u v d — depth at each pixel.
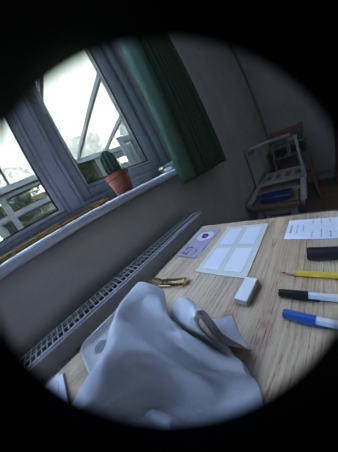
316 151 1.725
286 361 0.115
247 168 1.292
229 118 1.163
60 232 0.354
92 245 0.435
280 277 0.200
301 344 0.120
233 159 1.110
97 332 0.252
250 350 0.140
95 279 0.432
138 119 0.737
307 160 1.853
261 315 0.168
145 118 0.741
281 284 0.189
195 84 0.877
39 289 0.337
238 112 1.336
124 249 0.501
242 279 0.233
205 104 0.927
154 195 0.597
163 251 0.482
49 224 0.457
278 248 0.250
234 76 1.459
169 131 0.538
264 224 0.335
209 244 0.379
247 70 1.686
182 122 0.579
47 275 0.352
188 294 0.261
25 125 0.409
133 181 0.675
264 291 0.194
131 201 0.530
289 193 1.020
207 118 0.695
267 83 1.647
